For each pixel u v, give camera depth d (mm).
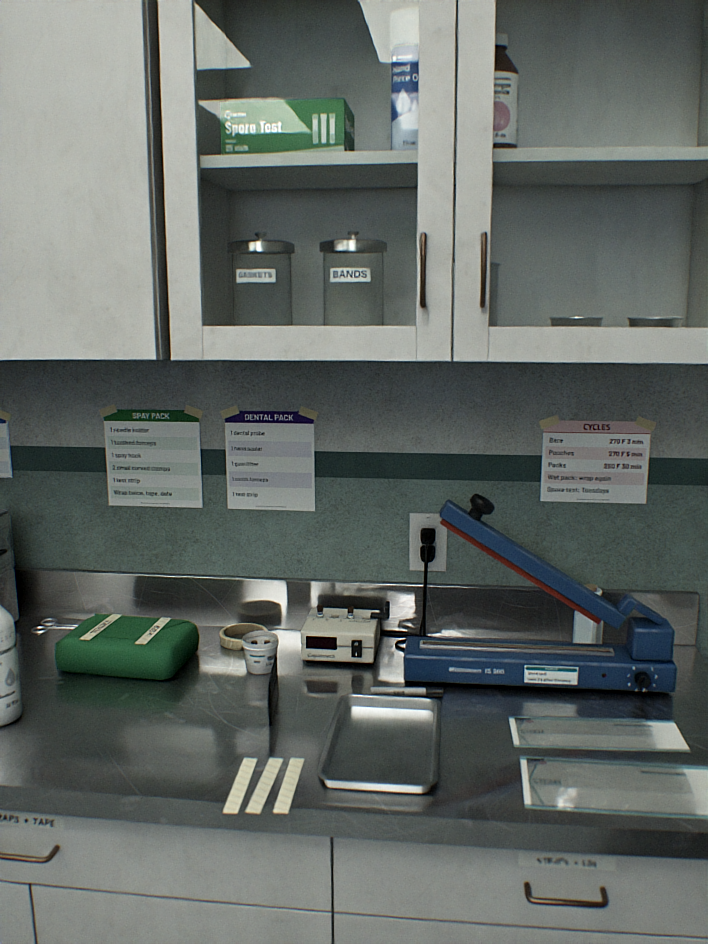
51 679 1421
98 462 1641
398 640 1575
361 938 1110
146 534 1659
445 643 1417
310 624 1502
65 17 1182
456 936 1093
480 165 1157
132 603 1670
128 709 1317
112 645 1422
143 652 1407
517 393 1520
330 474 1591
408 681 1415
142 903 1141
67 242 1246
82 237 1242
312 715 1300
